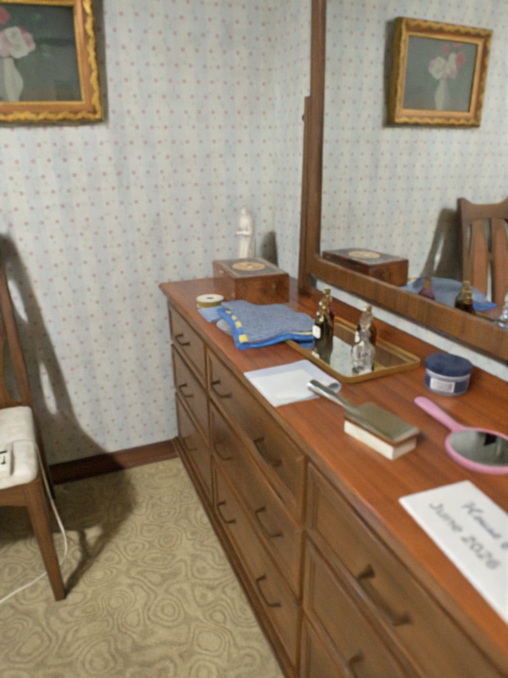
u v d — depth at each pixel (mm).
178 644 1277
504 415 834
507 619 457
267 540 1075
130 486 1918
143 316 1865
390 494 646
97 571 1514
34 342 1740
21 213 1589
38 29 1424
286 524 963
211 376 1322
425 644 577
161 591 1442
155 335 1908
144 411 1996
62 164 1589
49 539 1326
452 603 489
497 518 588
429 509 608
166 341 1934
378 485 665
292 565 965
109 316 1814
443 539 559
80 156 1602
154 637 1297
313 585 877
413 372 1006
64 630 1314
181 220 1801
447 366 899
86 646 1269
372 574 671
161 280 1846
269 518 1054
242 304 1334
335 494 736
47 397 1822
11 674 1188
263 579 1138
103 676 1190
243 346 1134
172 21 1571
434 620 545
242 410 1120
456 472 687
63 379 1824
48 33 1437
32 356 1753
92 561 1553
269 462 926
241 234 1700
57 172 1591
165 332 1920
